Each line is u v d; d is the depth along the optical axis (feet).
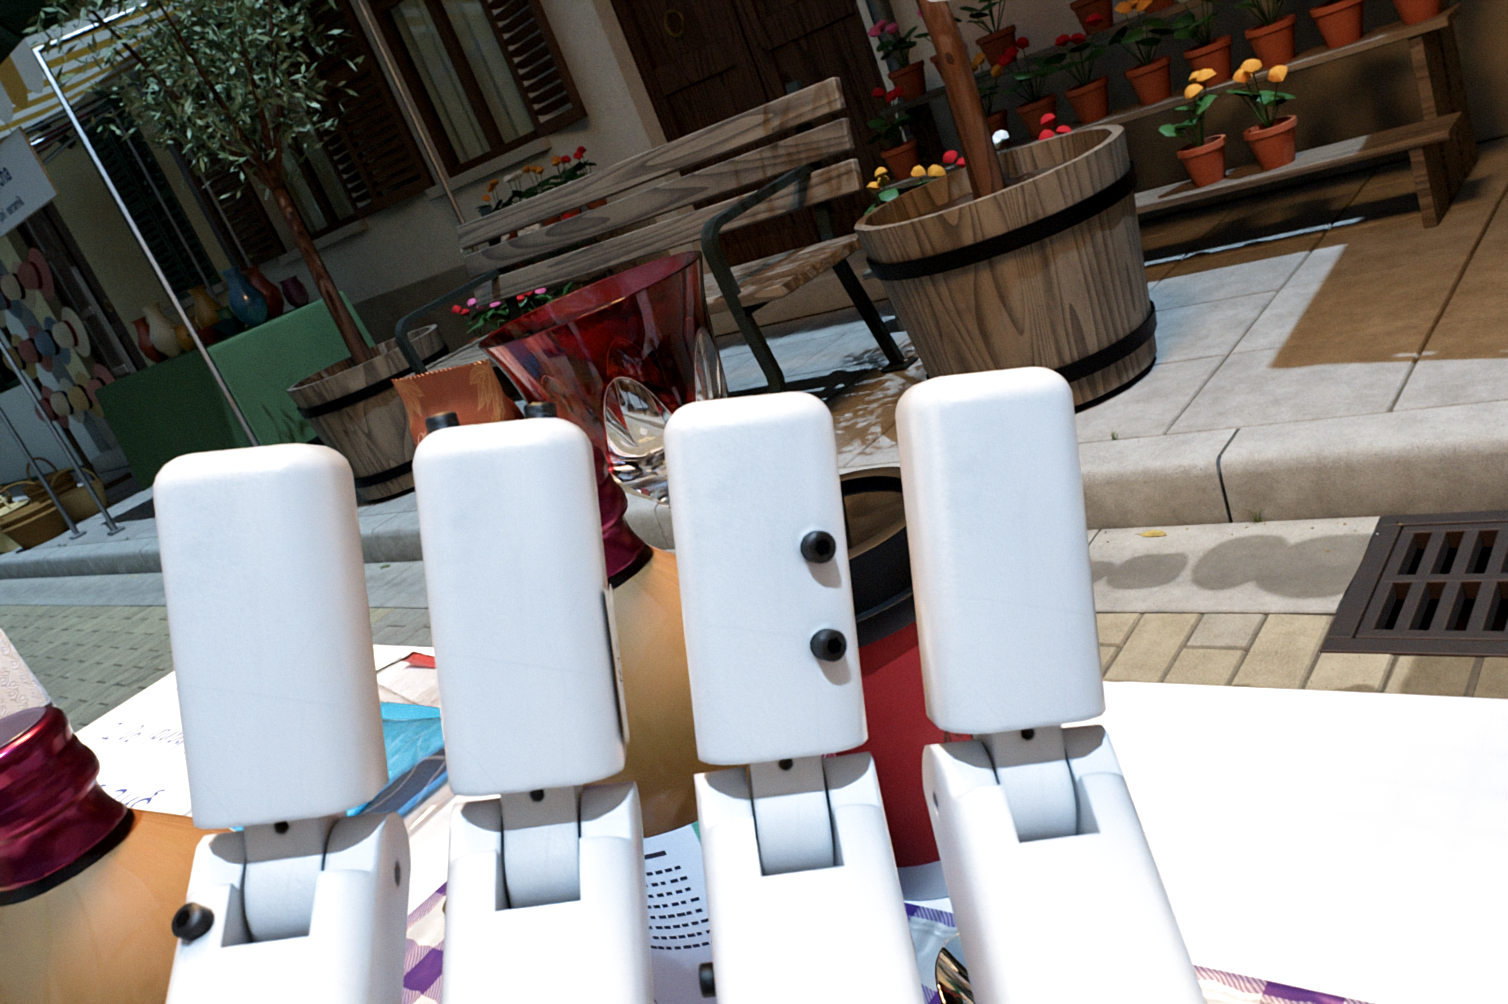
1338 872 1.052
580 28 16.615
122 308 30.069
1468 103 10.696
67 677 14.297
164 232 26.756
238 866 0.300
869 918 0.283
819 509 0.303
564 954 0.278
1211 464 6.836
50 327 25.378
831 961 0.276
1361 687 5.101
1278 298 8.981
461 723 0.297
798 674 0.302
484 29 18.689
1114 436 7.643
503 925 0.283
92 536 22.087
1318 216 10.624
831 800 0.308
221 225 24.362
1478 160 10.330
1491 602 5.325
